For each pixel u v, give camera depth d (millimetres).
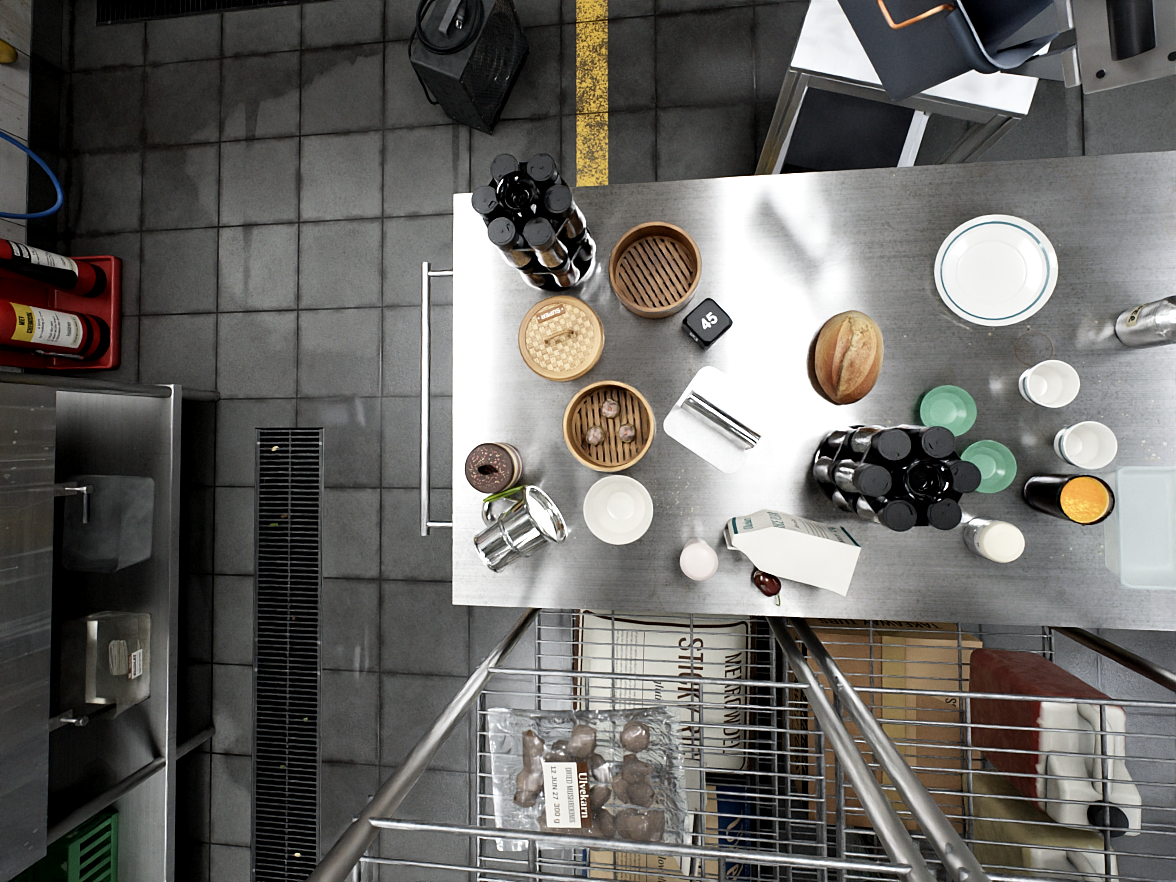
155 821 1772
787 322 990
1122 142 1663
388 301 1935
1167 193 921
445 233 1917
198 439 2011
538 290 1048
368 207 1954
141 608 1799
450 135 1924
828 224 986
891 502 728
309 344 1968
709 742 1356
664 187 1024
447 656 1874
